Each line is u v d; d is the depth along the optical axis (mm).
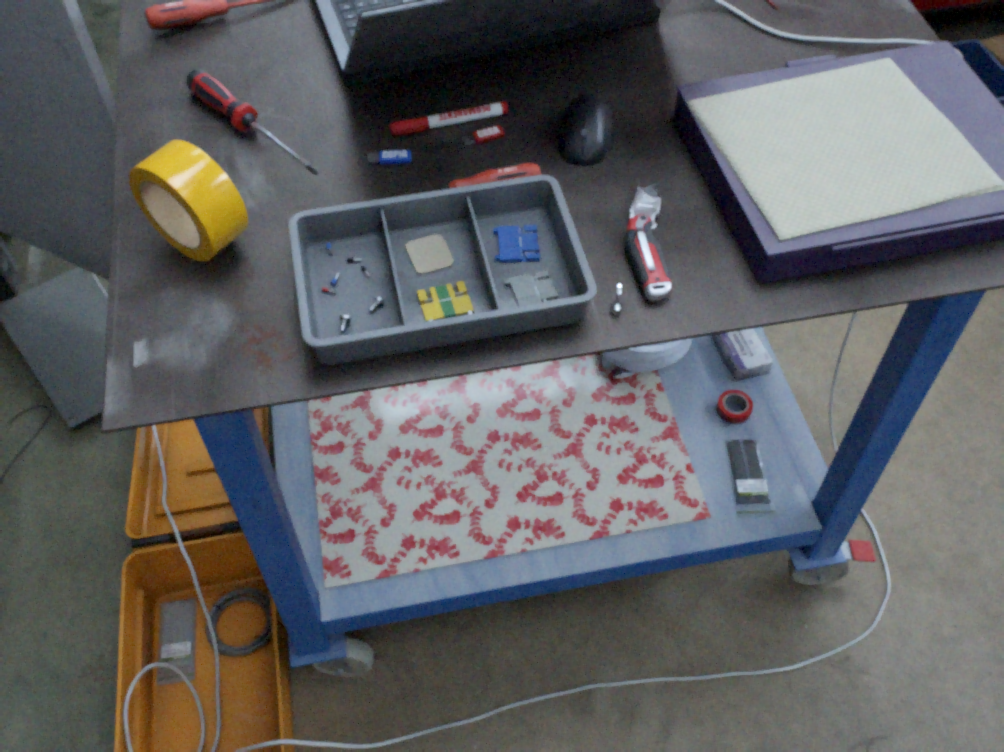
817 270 1018
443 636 1695
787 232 995
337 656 1538
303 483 1599
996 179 1038
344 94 1204
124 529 1823
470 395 1696
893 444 1366
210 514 1737
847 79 1139
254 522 1205
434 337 951
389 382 946
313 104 1194
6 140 1698
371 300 1002
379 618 1487
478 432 1651
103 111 1481
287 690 1585
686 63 1235
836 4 1305
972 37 2684
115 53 2675
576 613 1718
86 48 1397
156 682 1647
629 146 1144
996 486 1863
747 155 1064
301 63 1241
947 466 1889
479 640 1690
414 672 1658
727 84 1140
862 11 1295
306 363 960
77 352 2039
